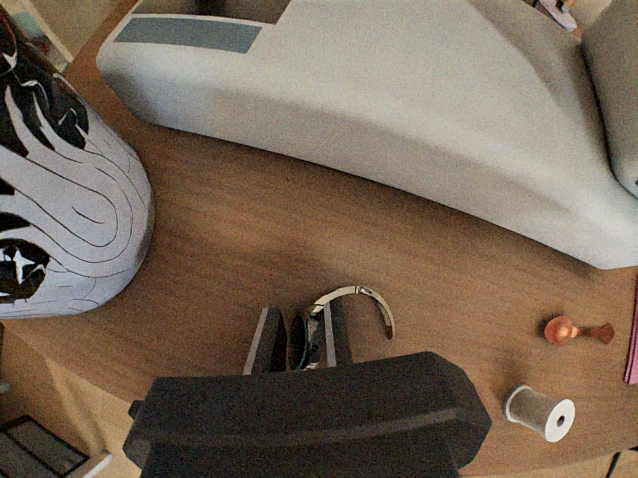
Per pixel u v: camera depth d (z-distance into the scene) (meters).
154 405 0.071
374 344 0.160
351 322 0.161
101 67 0.103
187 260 0.158
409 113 0.105
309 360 0.122
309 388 0.075
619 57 0.093
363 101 0.105
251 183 0.169
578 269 0.183
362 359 0.158
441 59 0.111
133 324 0.148
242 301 0.158
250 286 0.159
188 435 0.062
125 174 0.117
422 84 0.106
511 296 0.173
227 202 0.166
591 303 0.180
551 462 0.154
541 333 0.171
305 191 0.172
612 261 0.148
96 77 0.173
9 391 0.685
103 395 0.759
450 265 0.173
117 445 0.729
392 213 0.174
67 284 0.093
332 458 0.057
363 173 0.156
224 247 0.162
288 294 0.161
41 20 0.157
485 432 0.067
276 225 0.167
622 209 0.110
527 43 0.123
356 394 0.071
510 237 0.181
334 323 0.122
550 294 0.177
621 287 0.187
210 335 0.153
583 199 0.110
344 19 0.110
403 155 0.126
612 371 0.173
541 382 0.165
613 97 0.102
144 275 0.154
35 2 0.133
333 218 0.170
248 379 0.080
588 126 0.117
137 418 0.067
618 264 0.148
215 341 0.152
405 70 0.107
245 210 0.166
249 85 0.106
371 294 0.152
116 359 0.143
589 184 0.109
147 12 0.102
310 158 0.155
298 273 0.163
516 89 0.113
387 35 0.110
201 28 0.103
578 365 0.170
